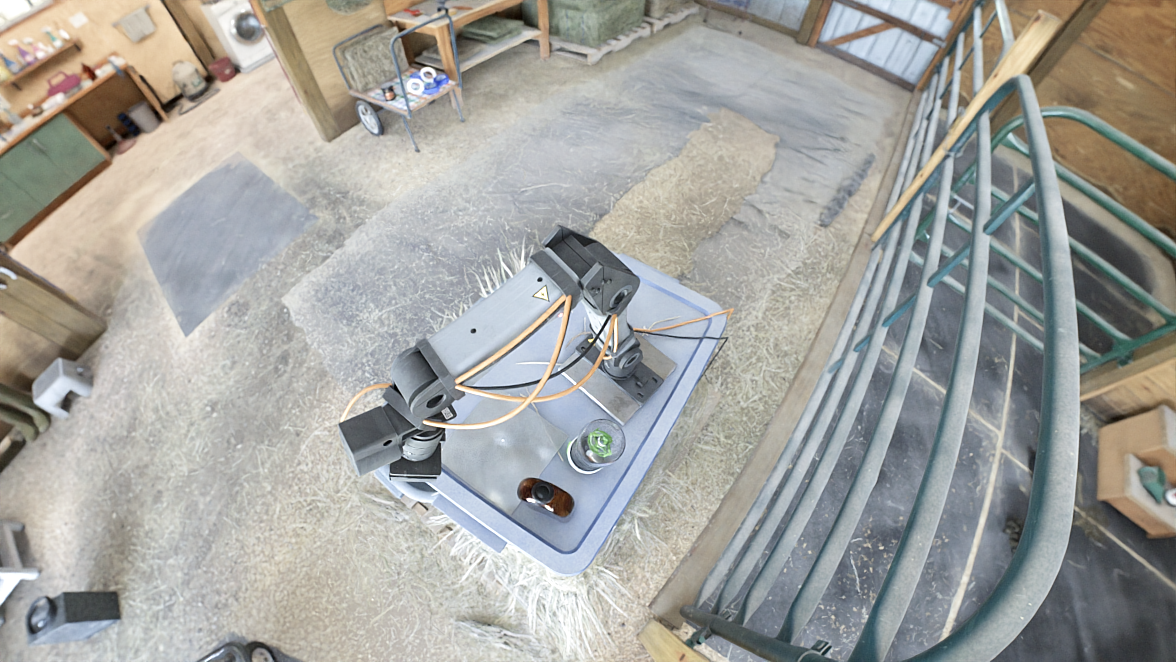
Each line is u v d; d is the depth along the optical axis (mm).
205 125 3432
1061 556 293
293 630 1415
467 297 2180
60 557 1471
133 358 2071
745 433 1799
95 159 3108
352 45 2448
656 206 2471
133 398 1937
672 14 3847
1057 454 350
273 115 3335
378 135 2905
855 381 1246
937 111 2231
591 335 895
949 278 2023
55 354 1926
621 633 1434
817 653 574
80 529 1553
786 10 3754
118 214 2833
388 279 2258
